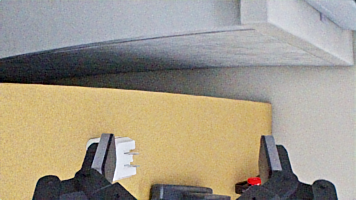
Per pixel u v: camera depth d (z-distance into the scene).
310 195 0.223
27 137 0.456
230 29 0.534
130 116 0.564
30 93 0.452
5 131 0.436
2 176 0.439
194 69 0.968
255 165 0.830
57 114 0.480
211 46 0.659
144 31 0.598
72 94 0.492
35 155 0.465
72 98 0.493
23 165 0.456
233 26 0.517
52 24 0.706
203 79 0.957
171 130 0.629
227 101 0.734
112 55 0.779
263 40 0.583
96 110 0.521
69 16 0.681
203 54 0.746
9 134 0.439
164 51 0.725
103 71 1.049
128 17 0.611
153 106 0.595
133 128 0.571
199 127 0.679
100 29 0.645
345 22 0.632
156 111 0.601
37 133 0.464
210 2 0.530
